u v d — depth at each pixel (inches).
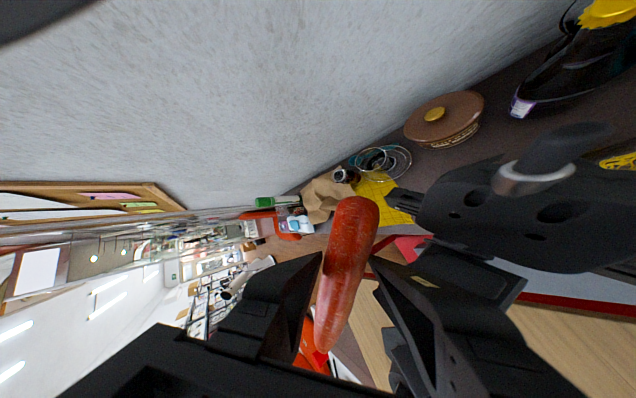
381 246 29.83
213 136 8.69
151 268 175.52
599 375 6.11
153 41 4.14
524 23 5.49
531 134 6.88
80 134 6.83
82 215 18.84
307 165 16.71
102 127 6.66
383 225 13.28
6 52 3.84
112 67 4.55
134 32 3.90
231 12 3.86
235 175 15.72
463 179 2.02
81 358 80.37
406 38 5.26
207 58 4.77
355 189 15.44
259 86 6.07
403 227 11.95
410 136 8.47
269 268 2.92
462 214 2.26
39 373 62.10
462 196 2.09
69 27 3.61
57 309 71.61
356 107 8.44
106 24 3.67
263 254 158.18
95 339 90.22
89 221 23.14
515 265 19.02
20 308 40.02
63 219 19.61
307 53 5.16
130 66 4.61
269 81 5.93
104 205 16.90
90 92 5.14
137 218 26.93
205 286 179.45
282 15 4.09
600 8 2.96
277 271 2.76
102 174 10.65
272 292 2.19
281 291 2.17
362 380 20.36
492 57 6.73
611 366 5.90
